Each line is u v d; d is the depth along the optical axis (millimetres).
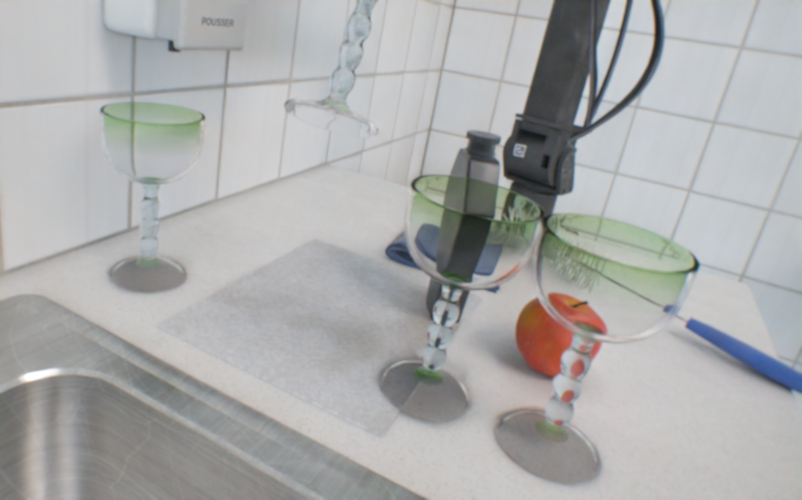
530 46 1301
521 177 734
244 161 786
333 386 417
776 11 1067
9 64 456
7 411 374
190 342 447
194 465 365
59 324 441
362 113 1079
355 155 1108
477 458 369
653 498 355
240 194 793
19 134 482
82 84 522
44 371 388
